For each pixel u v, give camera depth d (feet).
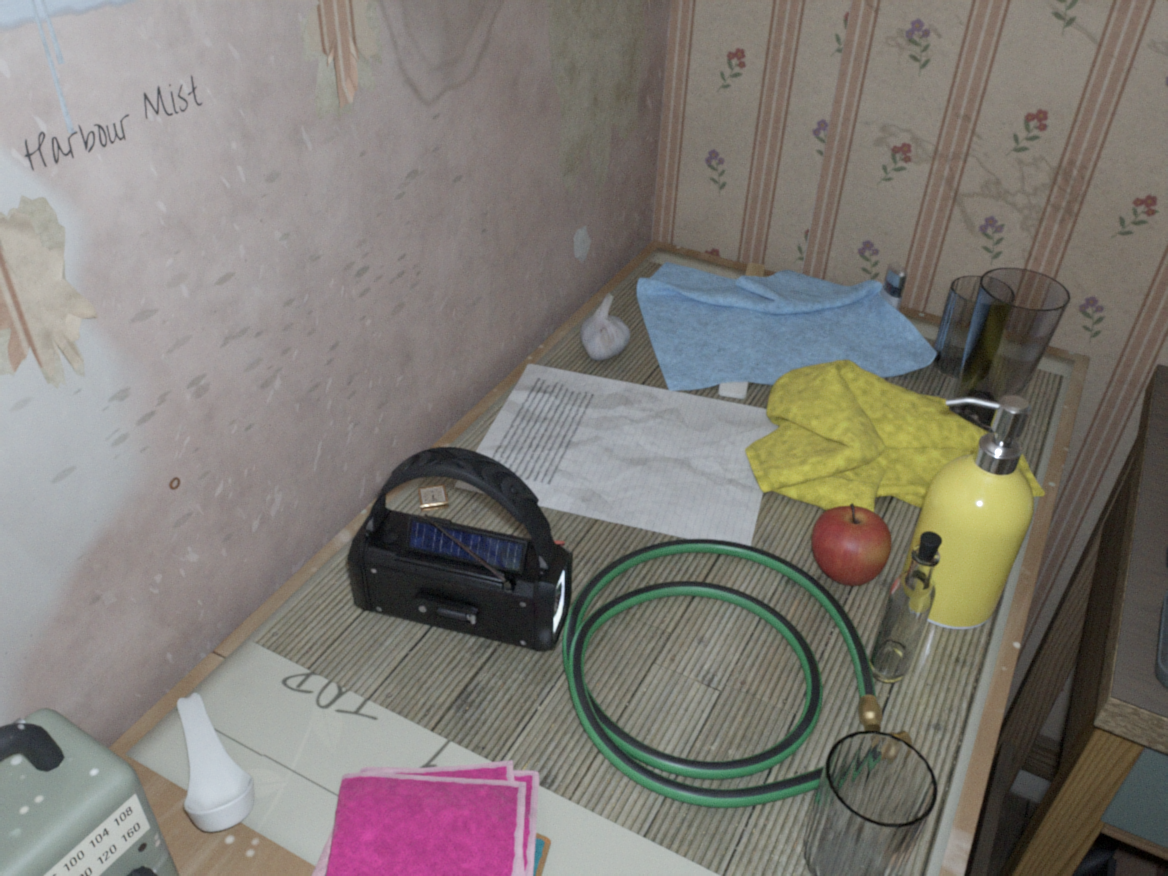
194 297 2.224
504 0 2.937
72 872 1.719
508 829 2.135
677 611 2.732
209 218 2.190
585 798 2.277
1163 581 2.886
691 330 3.857
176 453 2.327
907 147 3.837
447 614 2.520
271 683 2.503
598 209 3.992
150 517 2.317
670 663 2.590
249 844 2.167
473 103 2.964
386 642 2.614
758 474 3.091
